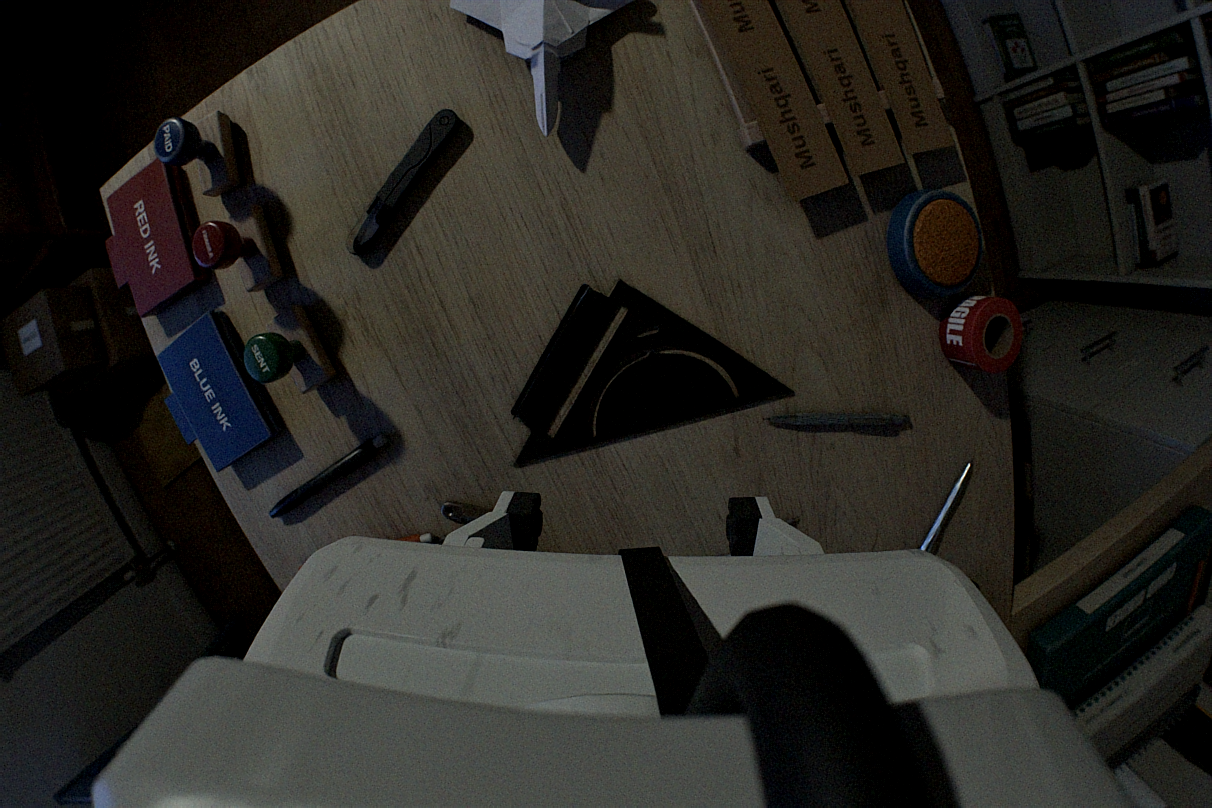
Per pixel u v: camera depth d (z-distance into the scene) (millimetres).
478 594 117
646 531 372
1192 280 670
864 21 266
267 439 315
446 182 297
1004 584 425
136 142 953
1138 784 422
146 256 268
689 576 125
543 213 307
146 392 1153
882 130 286
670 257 321
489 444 346
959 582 111
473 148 292
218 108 262
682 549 378
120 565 1053
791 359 344
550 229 311
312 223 295
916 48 271
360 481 346
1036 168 1070
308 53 261
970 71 1064
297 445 335
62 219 771
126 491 1199
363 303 313
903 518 388
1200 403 521
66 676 780
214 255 238
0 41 701
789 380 348
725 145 302
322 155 283
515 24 254
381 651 100
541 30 246
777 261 325
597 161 301
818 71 276
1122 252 842
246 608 1368
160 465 1186
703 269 324
